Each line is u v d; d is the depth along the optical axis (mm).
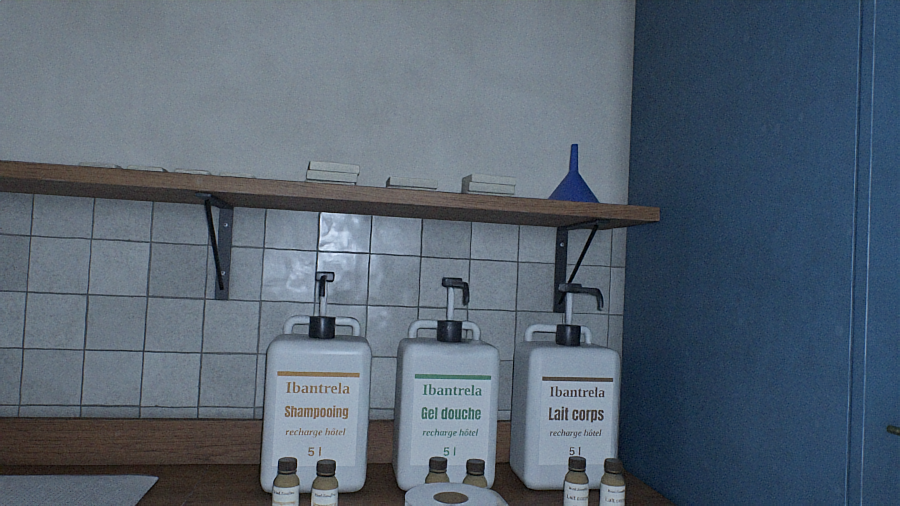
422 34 1266
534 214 1071
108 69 1161
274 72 1213
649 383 1201
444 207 1029
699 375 1038
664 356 1151
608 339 1319
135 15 1171
